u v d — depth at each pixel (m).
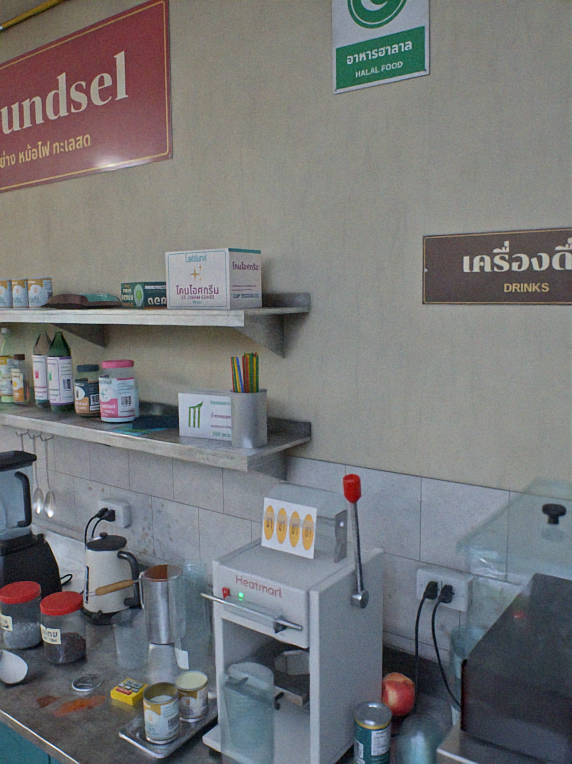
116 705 1.496
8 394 2.217
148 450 1.647
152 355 1.971
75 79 2.040
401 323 1.475
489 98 1.301
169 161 1.841
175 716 1.371
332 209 1.547
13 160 2.286
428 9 1.349
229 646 1.365
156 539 2.051
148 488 2.045
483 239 1.340
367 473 1.567
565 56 1.208
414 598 1.529
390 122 1.434
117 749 1.344
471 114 1.327
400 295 1.469
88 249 2.095
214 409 1.616
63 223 2.158
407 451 1.502
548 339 1.289
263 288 1.695
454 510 1.445
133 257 1.973
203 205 1.784
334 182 1.535
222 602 1.289
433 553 1.487
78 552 2.291
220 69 1.697
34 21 2.140
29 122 2.207
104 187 2.017
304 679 1.313
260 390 1.586
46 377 2.076
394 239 1.462
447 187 1.375
